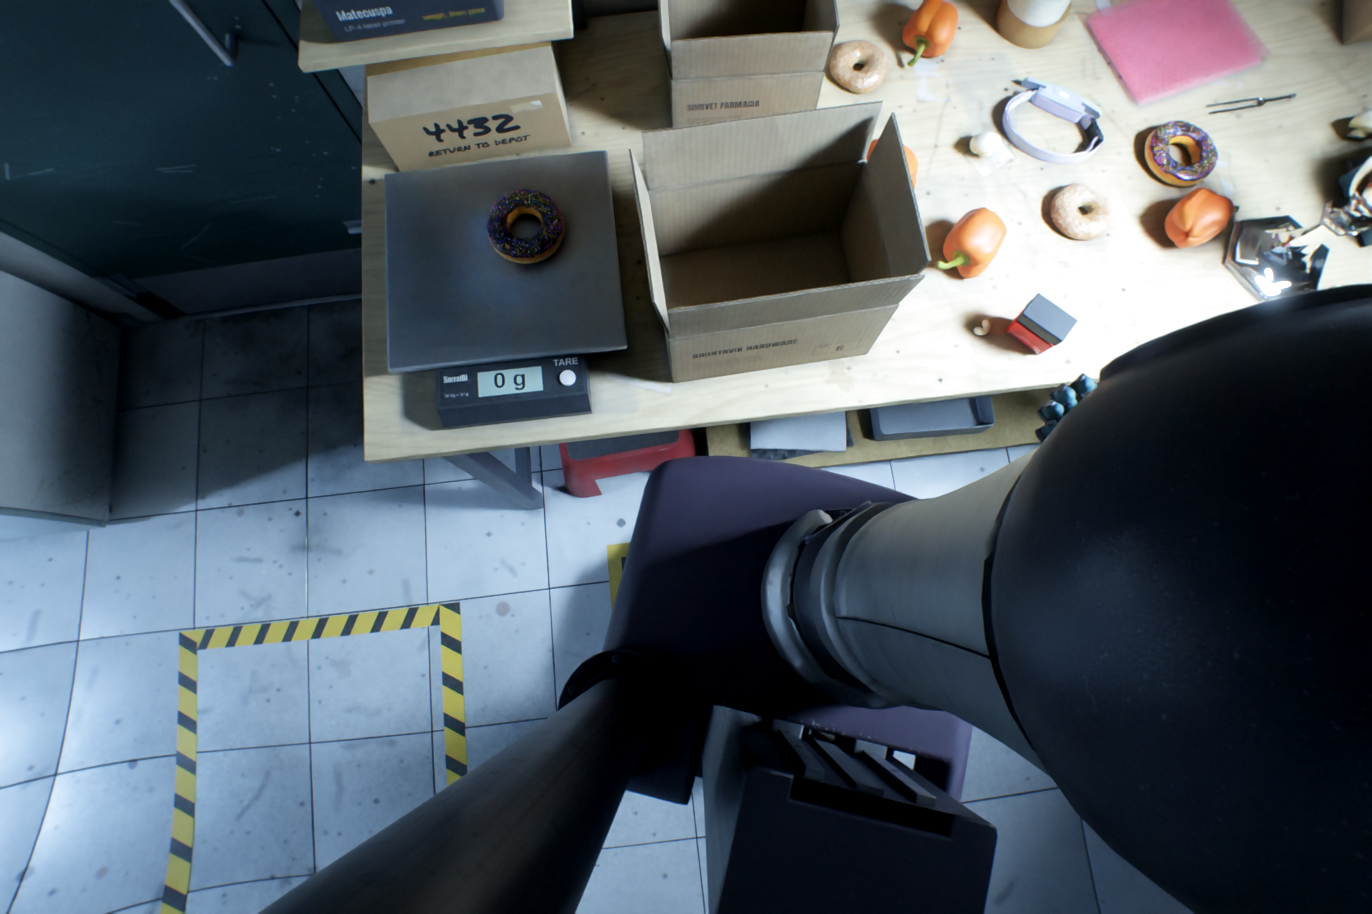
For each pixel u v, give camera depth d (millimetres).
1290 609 80
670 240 1025
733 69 963
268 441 1919
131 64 1155
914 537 234
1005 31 1140
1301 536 81
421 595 1824
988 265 1030
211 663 1789
